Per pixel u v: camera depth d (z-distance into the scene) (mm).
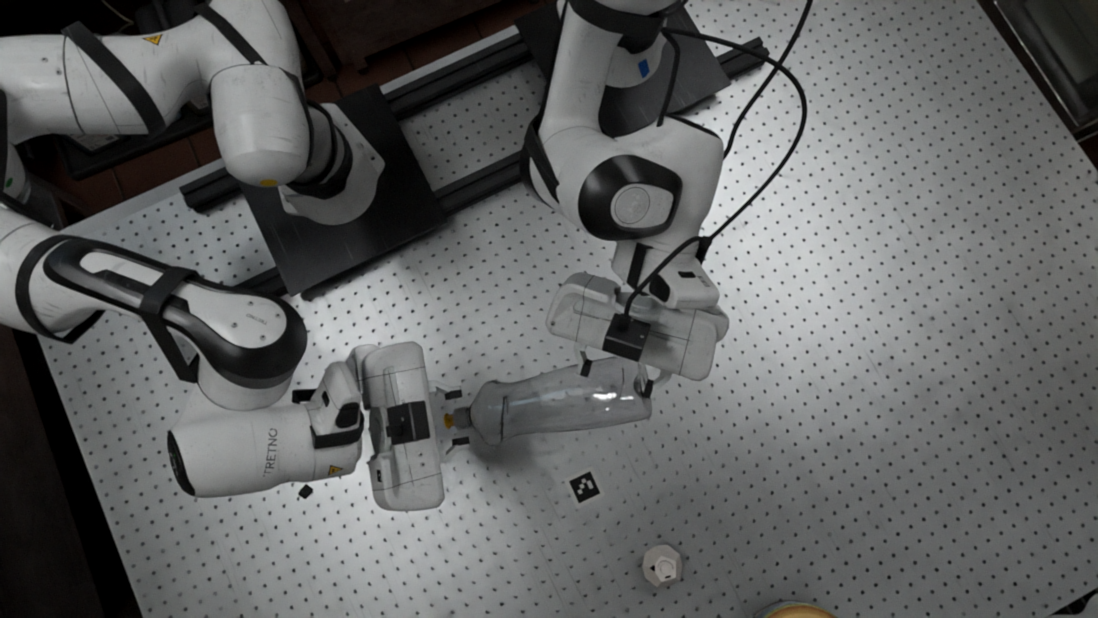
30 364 1921
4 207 750
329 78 2297
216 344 682
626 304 726
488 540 1150
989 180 1280
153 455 1174
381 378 827
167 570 1138
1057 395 1203
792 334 1221
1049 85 1747
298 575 1138
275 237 1202
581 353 852
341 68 2322
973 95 1313
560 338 1217
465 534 1152
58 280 686
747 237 1256
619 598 1134
